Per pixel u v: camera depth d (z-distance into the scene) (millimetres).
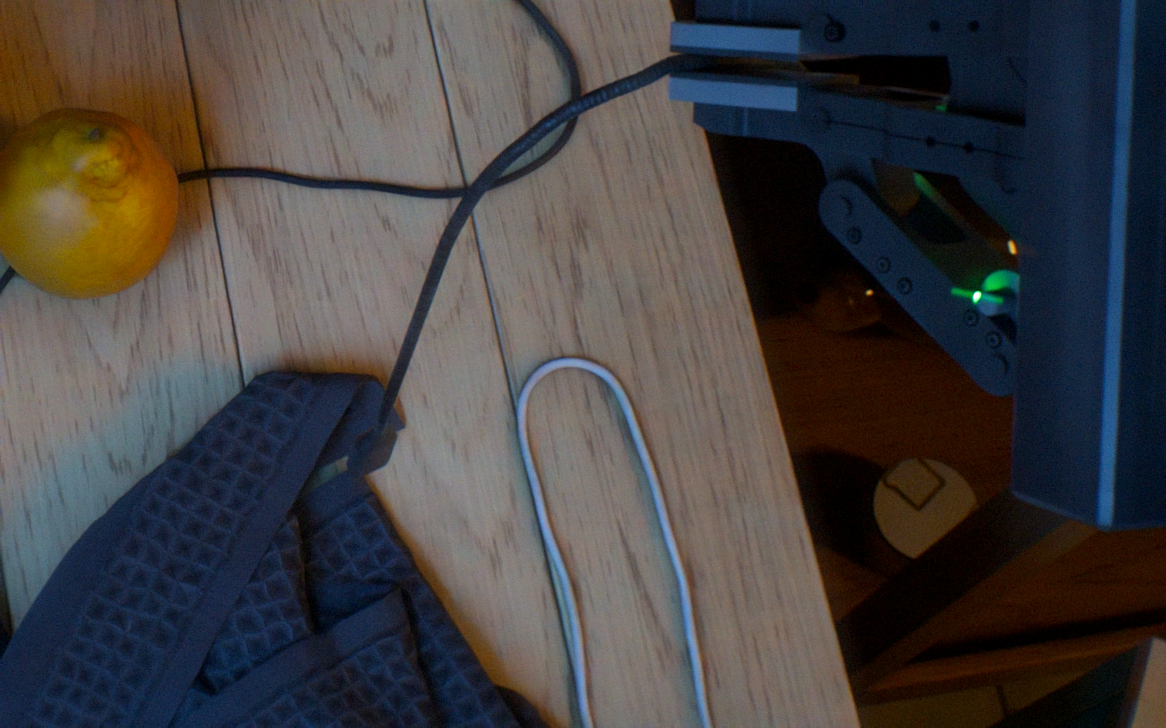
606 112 998
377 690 888
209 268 966
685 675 913
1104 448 404
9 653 888
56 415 940
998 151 503
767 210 1572
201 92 994
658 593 924
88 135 896
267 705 877
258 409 923
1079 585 1487
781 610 923
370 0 1013
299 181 978
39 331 953
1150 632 1447
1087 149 405
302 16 1009
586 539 931
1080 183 407
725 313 967
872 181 538
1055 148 413
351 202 979
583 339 961
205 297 961
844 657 1364
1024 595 1483
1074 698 1197
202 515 907
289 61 1001
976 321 515
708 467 943
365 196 980
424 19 1010
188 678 883
